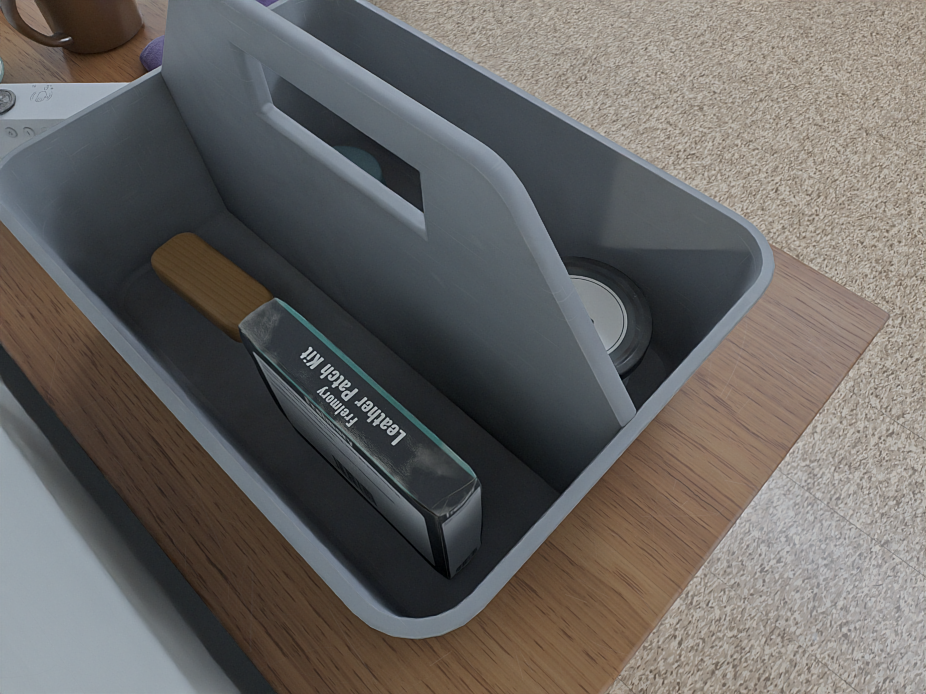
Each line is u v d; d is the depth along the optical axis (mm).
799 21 1905
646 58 1834
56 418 553
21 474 306
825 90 1746
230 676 364
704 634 1069
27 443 372
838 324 448
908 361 1318
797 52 1832
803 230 1500
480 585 253
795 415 414
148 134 437
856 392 1286
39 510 285
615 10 1955
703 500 388
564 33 1903
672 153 1639
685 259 381
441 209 276
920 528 1146
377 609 250
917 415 1257
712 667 1044
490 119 429
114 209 447
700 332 393
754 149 1639
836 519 1159
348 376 312
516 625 355
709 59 1825
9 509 249
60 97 475
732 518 382
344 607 362
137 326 459
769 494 1186
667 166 1616
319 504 390
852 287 1415
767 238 1491
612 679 341
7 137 477
